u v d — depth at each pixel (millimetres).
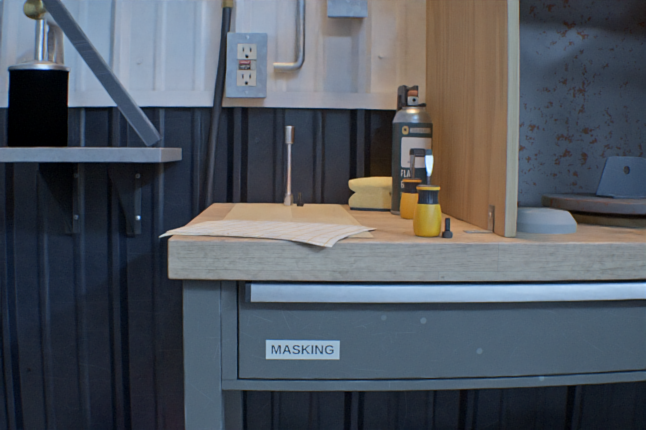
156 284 1489
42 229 1473
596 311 929
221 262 872
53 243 1479
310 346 917
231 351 915
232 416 1424
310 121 1482
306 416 1520
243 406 1505
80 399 1499
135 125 1237
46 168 1276
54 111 1224
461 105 1163
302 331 916
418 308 920
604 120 1471
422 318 921
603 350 933
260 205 1391
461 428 1524
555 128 1468
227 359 915
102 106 1462
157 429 1508
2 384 1493
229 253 872
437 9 1341
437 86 1347
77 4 1449
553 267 887
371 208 1315
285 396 1516
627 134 1475
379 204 1310
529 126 1466
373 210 1315
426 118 1232
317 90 1476
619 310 930
